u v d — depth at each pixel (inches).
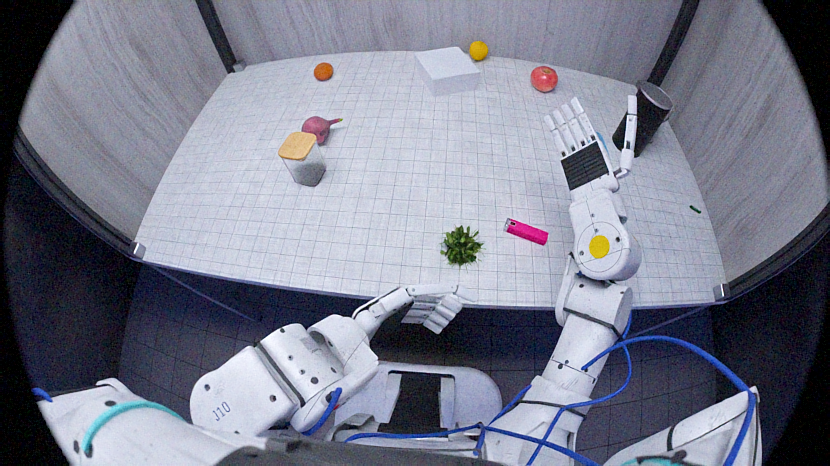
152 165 26.83
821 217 6.63
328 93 33.11
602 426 41.81
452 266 23.22
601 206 14.04
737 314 39.60
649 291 21.51
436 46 35.91
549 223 24.68
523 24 31.07
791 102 8.85
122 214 22.87
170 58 25.25
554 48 33.27
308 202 26.15
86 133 15.88
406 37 34.96
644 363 46.21
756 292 34.53
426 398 26.88
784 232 12.68
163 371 46.62
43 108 8.72
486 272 22.94
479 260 23.14
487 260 23.37
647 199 25.71
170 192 27.68
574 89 33.30
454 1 29.64
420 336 51.37
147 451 2.46
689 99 26.12
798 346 17.85
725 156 21.19
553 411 12.35
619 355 47.56
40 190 23.76
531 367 48.08
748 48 12.82
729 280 20.60
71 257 34.35
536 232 23.31
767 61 10.51
